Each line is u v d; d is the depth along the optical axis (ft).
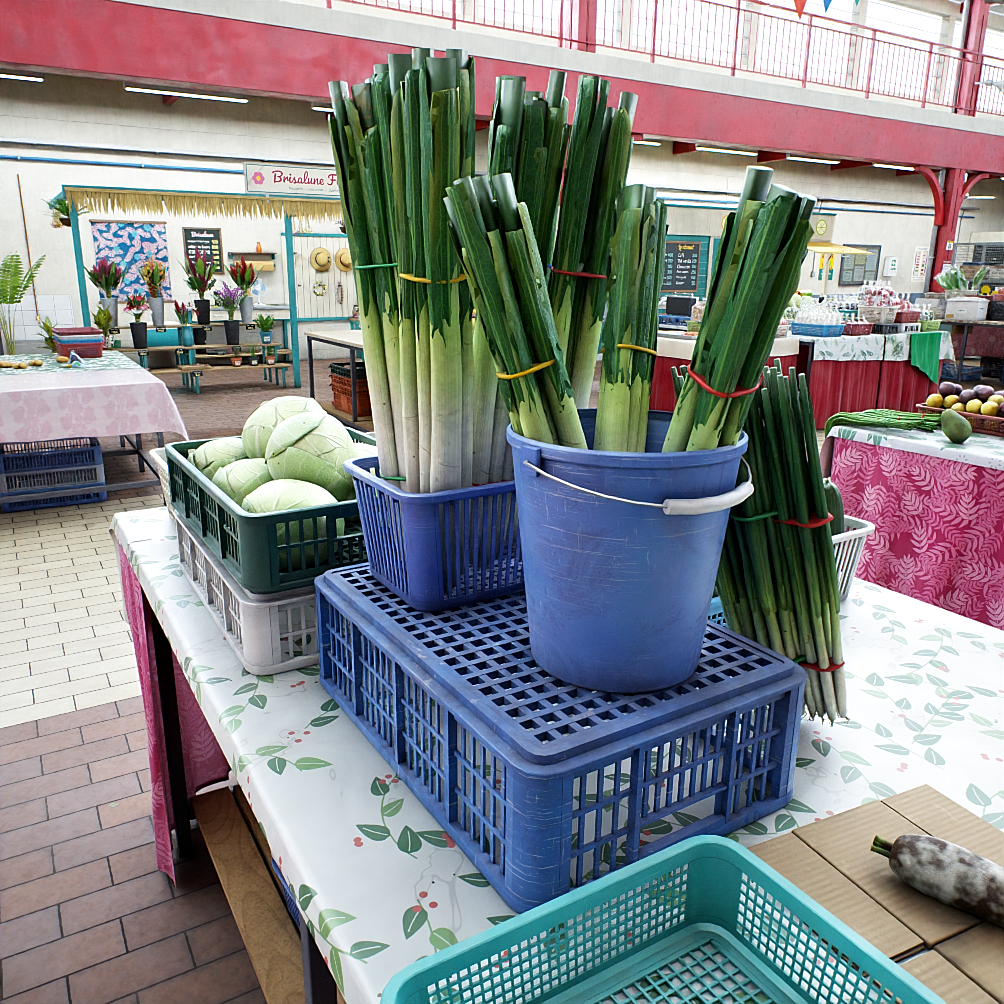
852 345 25.883
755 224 2.303
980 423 11.056
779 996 2.371
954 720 3.851
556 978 2.345
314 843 2.998
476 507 3.501
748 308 2.383
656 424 3.335
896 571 10.622
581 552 2.752
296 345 33.631
